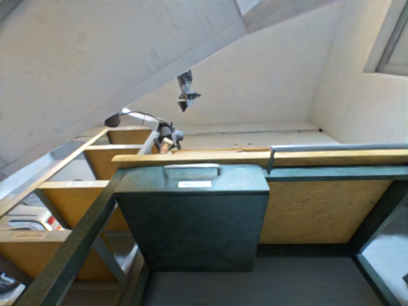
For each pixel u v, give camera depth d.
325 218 0.753
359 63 1.577
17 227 2.813
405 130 1.221
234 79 2.153
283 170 0.576
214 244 0.632
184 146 1.919
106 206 0.467
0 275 3.339
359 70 1.579
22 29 0.441
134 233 0.601
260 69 2.087
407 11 1.278
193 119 2.451
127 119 0.899
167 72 0.457
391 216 0.648
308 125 2.295
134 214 0.544
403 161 0.582
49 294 0.299
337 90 1.857
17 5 0.415
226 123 2.467
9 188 1.743
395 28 1.363
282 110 2.361
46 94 0.530
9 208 0.674
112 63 0.481
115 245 0.957
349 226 0.781
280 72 2.102
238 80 2.159
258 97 2.270
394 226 0.992
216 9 0.414
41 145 0.587
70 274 0.344
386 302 0.656
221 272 0.821
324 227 0.788
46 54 0.471
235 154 0.604
